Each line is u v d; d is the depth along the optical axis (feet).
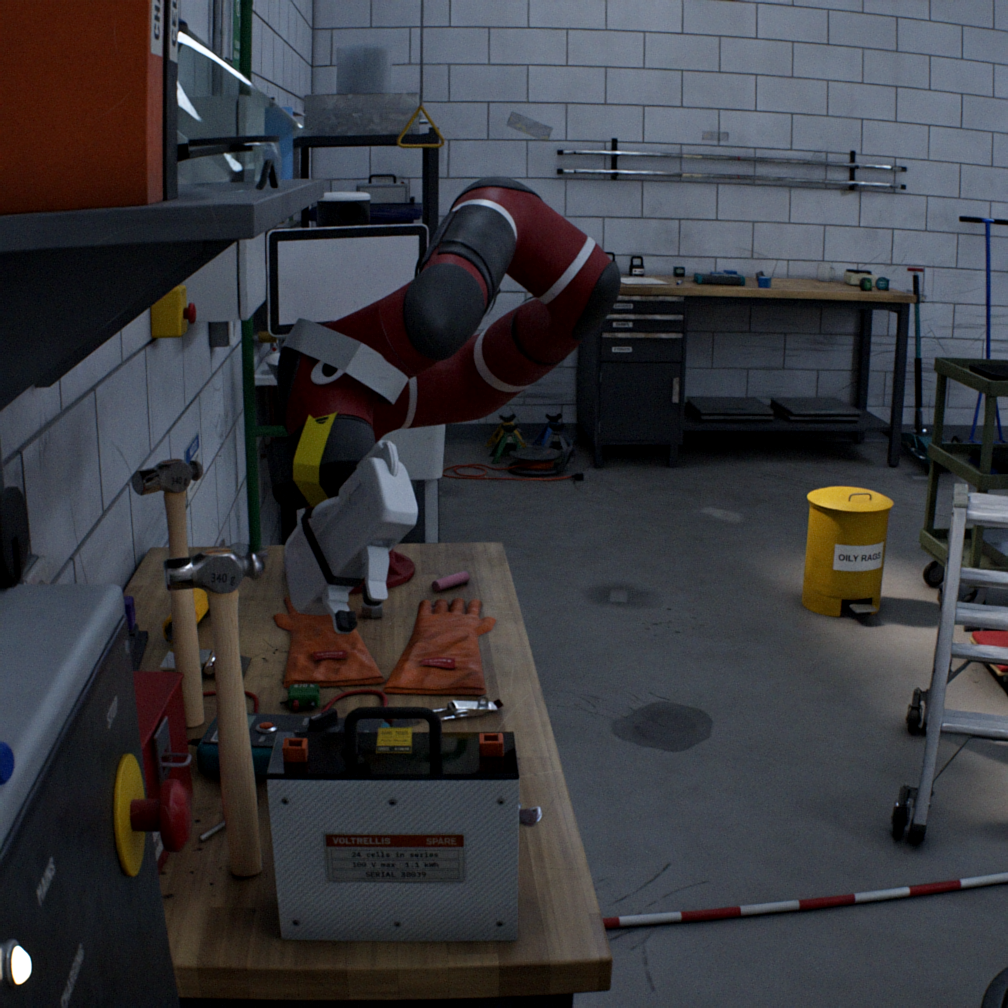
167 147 2.976
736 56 20.690
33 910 1.546
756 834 9.619
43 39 2.647
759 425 20.881
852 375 22.539
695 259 21.712
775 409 22.054
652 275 21.566
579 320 5.314
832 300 20.109
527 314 5.679
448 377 6.239
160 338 7.731
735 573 15.658
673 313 20.435
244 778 3.812
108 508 6.364
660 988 7.743
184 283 8.117
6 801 1.514
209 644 5.814
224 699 3.729
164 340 7.870
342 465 3.978
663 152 21.117
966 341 22.507
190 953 3.499
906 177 21.521
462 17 20.172
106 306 3.088
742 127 21.074
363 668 5.509
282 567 6.895
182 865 3.970
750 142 21.162
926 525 15.046
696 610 14.407
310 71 20.017
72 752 1.818
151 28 2.686
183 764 3.918
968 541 15.116
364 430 4.058
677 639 13.559
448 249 4.289
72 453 5.574
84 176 2.753
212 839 4.140
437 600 6.371
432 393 6.220
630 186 21.254
